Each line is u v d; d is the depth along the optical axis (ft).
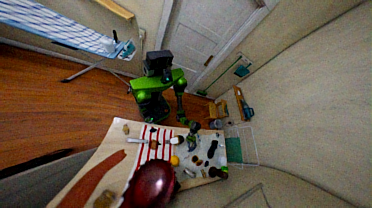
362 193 2.148
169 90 6.470
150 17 2.667
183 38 3.769
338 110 2.356
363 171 2.142
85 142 3.045
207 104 6.979
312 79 2.775
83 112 3.371
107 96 4.095
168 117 5.460
